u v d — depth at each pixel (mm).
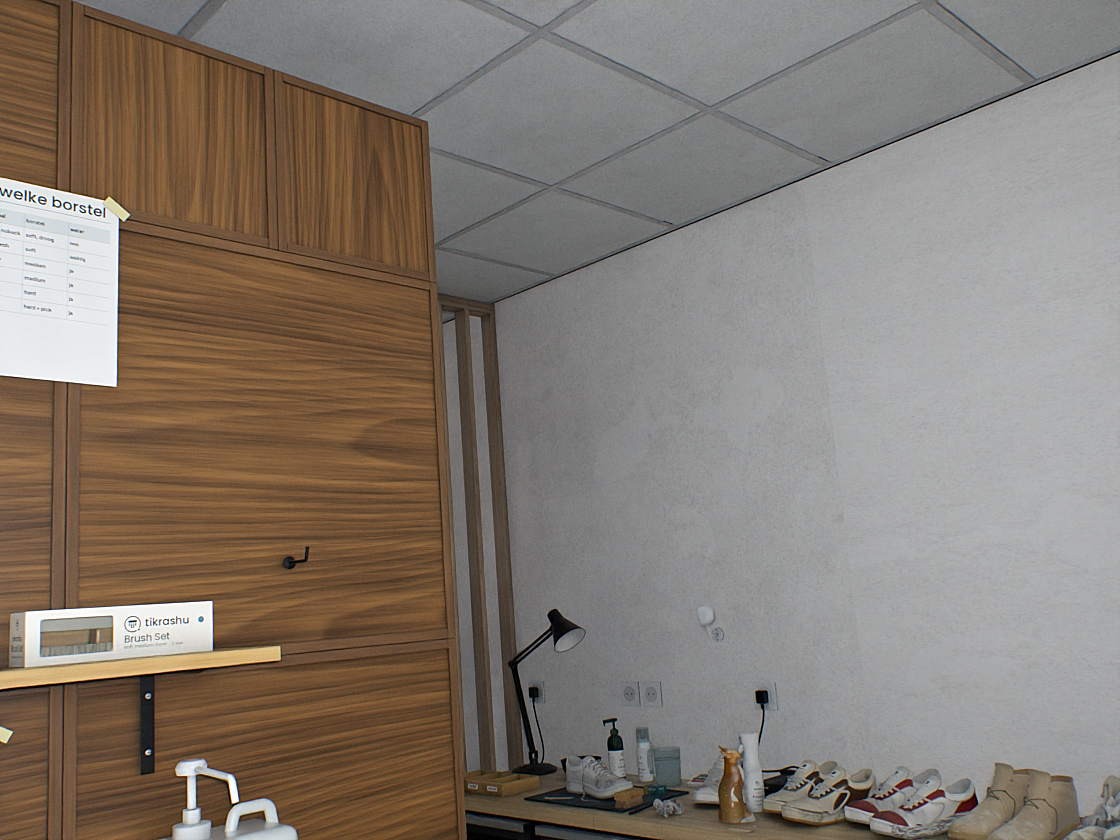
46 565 1430
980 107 2727
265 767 1601
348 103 1949
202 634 1427
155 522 1549
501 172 2910
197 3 2022
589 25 2199
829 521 2976
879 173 2937
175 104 1696
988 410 2659
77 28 1597
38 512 1435
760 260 3219
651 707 3417
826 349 3024
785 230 3159
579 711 3659
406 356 1941
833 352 3006
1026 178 2629
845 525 2938
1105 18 2324
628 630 3516
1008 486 2608
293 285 1793
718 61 2388
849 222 2997
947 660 2692
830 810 2548
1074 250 2530
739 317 3264
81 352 1511
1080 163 2534
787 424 3104
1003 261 2657
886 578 2834
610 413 3650
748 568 3172
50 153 1537
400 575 1843
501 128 2643
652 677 3423
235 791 1345
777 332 3154
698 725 3270
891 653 2808
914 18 2266
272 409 1721
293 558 1691
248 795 1574
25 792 1362
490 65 2329
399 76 2348
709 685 3249
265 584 1656
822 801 2561
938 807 2368
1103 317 2471
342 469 1797
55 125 1549
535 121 2618
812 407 3045
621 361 3628
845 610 2919
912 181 2860
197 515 1597
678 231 3476
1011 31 2353
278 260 1778
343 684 1723
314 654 1691
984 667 2621
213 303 1680
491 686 4018
